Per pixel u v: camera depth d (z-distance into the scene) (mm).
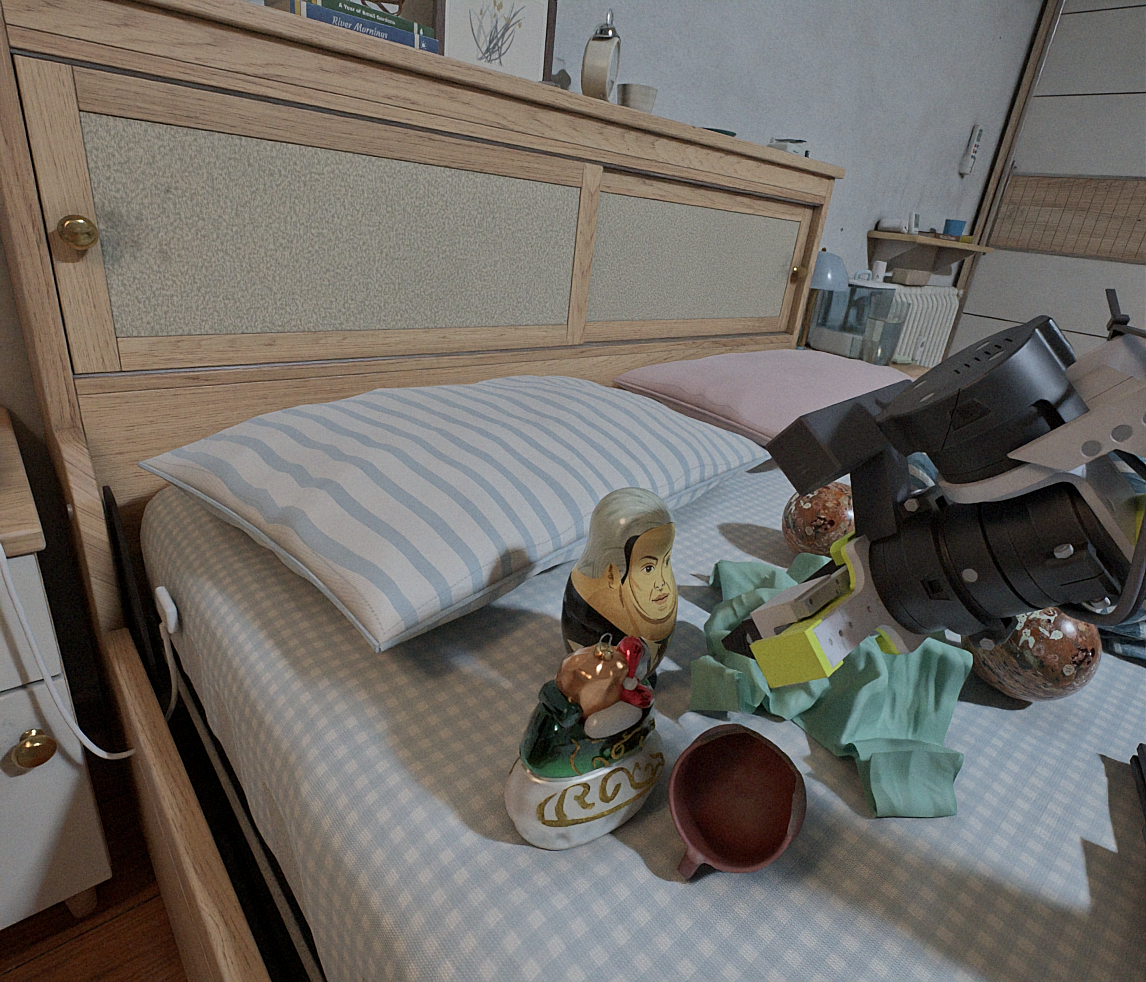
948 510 306
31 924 798
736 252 1495
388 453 604
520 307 1124
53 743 646
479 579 522
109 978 755
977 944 361
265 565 634
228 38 721
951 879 396
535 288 1131
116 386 766
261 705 500
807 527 715
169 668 746
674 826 409
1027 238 2660
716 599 666
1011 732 525
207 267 792
